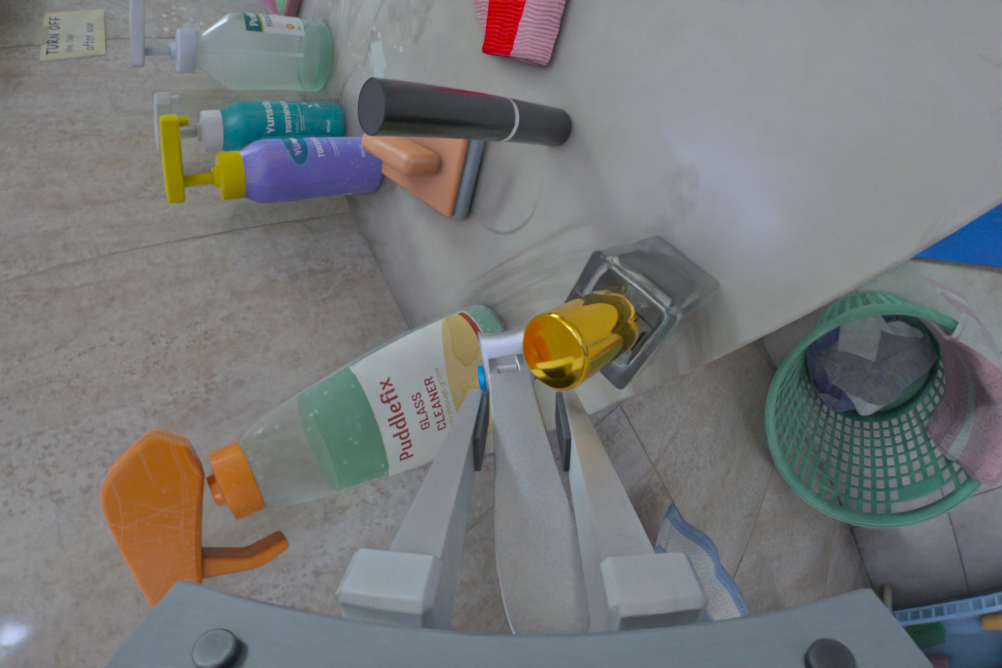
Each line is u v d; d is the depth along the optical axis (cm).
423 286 31.5
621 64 16.1
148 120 28.1
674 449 49.0
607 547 6.4
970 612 46.9
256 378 25.9
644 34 14.9
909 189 10.0
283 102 29.7
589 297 12.7
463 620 25.9
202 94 32.6
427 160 22.5
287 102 30.0
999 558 50.3
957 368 46.3
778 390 58.8
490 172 23.5
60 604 12.9
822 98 11.2
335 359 30.1
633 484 42.0
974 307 52.2
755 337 15.5
